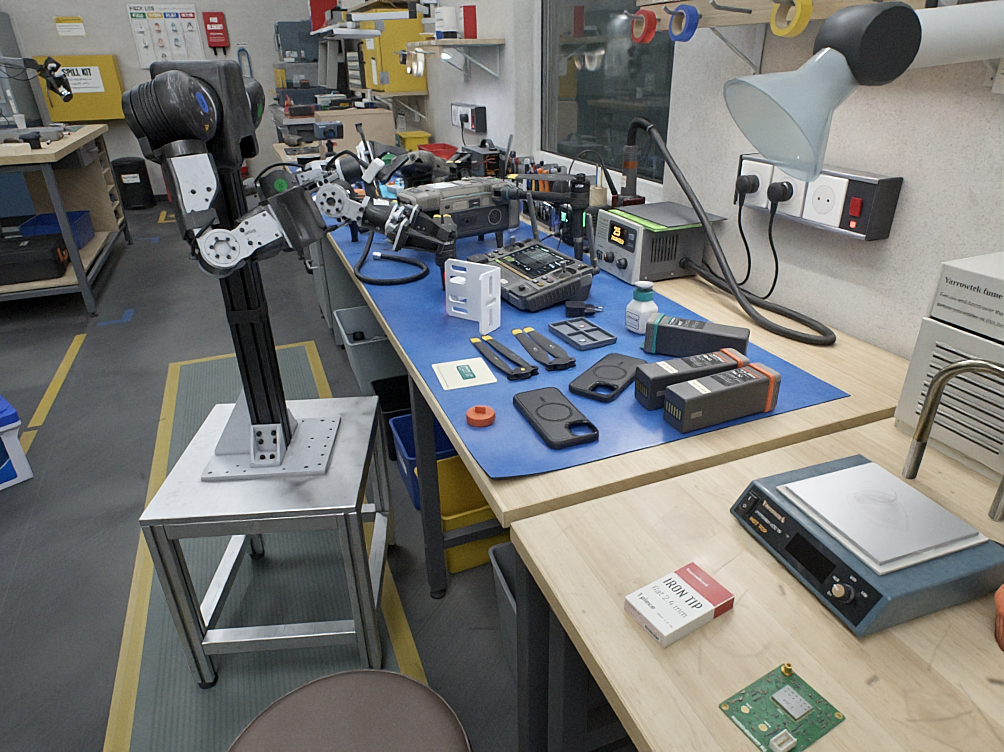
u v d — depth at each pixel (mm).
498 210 1729
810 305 1280
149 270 4291
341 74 5651
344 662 1468
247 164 6563
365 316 2847
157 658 1489
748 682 546
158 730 1328
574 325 1231
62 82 3974
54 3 5511
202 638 1361
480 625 1559
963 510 742
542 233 1921
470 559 1714
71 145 3500
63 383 2793
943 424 826
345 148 3210
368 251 1699
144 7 5736
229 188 1137
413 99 3750
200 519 1211
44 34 5569
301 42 5755
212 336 3236
